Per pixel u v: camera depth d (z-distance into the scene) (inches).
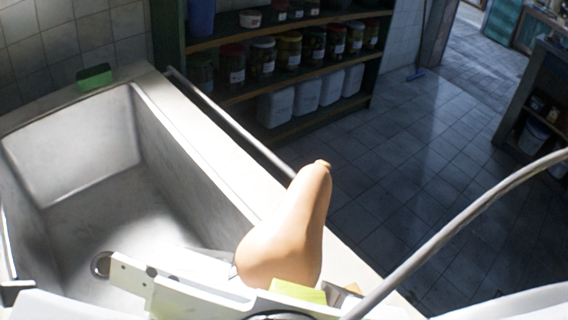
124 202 31.37
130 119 31.82
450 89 109.91
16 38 34.28
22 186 25.83
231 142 24.13
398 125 88.37
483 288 53.07
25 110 25.46
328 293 9.10
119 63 49.77
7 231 16.63
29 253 19.38
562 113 77.78
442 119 93.69
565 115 77.28
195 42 45.89
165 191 32.40
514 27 164.60
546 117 72.64
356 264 17.75
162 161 29.33
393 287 3.32
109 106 29.40
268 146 73.36
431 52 115.34
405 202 67.80
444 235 3.65
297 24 55.58
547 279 53.96
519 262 57.42
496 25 171.24
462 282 54.14
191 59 49.76
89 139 29.68
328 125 84.64
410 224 63.60
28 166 25.93
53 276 22.82
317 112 79.90
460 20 199.92
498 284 53.65
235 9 58.48
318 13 60.72
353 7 67.59
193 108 26.83
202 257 7.31
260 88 60.03
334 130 83.36
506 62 150.63
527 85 71.40
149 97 27.76
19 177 25.38
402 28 101.34
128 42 48.56
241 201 20.40
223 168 22.17
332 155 76.42
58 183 29.42
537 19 151.79
